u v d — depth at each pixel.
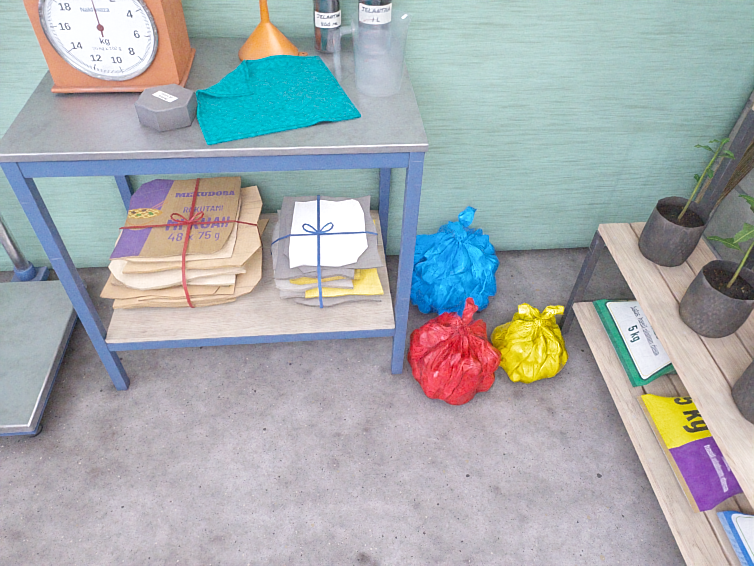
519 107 1.626
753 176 1.663
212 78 1.256
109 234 1.812
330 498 1.377
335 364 1.655
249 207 1.573
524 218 1.927
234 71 1.241
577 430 1.528
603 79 1.589
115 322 1.463
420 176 1.154
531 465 1.454
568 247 2.045
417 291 1.756
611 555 1.305
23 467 1.408
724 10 1.482
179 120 1.094
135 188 1.700
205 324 1.468
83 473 1.402
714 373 1.155
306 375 1.625
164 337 1.438
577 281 1.622
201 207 1.548
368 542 1.308
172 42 1.150
